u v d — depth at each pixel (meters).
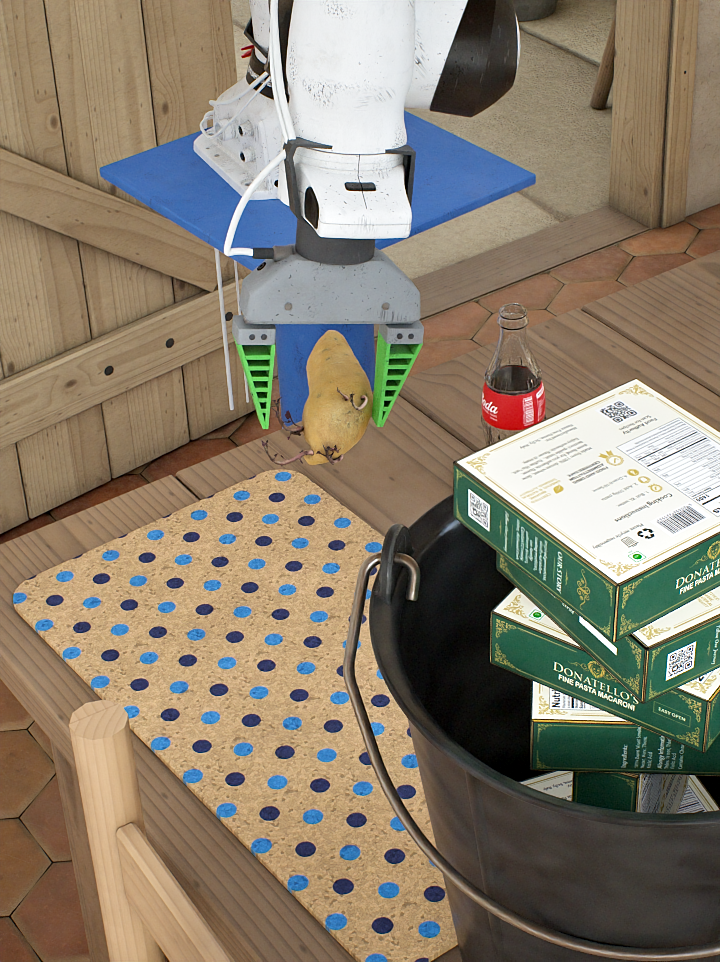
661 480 0.996
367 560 1.093
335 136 1.315
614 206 3.602
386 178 1.328
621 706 1.008
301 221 1.370
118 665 1.448
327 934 1.235
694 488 0.990
